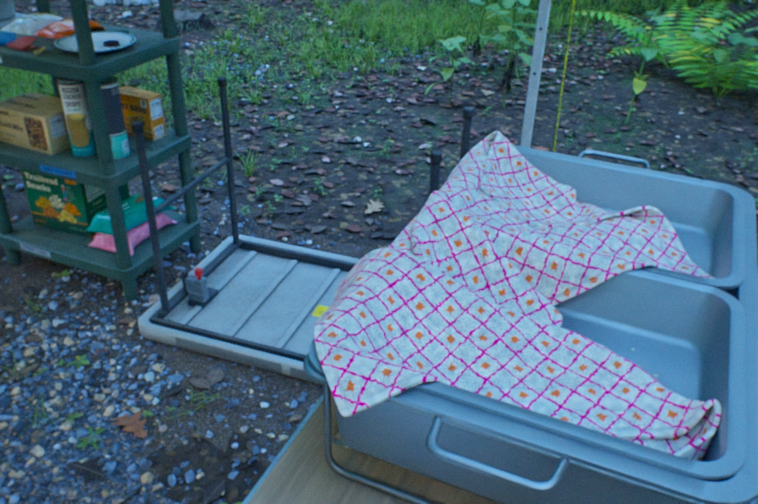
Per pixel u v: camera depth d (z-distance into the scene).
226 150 2.287
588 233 0.877
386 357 0.640
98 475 1.641
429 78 4.426
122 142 2.119
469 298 0.698
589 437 0.526
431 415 0.556
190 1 6.247
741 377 0.591
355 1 6.379
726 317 0.682
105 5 6.010
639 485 0.502
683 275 0.729
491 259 0.752
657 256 0.869
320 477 0.718
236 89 4.025
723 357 0.634
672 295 0.719
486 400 0.558
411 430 0.601
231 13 5.904
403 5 6.186
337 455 0.744
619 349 0.719
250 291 2.293
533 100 1.949
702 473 0.499
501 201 0.916
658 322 0.734
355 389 0.570
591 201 0.991
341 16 5.690
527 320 0.693
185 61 4.618
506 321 0.687
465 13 6.030
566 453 0.517
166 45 2.119
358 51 4.643
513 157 0.982
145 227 2.333
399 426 0.605
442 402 0.561
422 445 0.605
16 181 2.992
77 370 1.965
